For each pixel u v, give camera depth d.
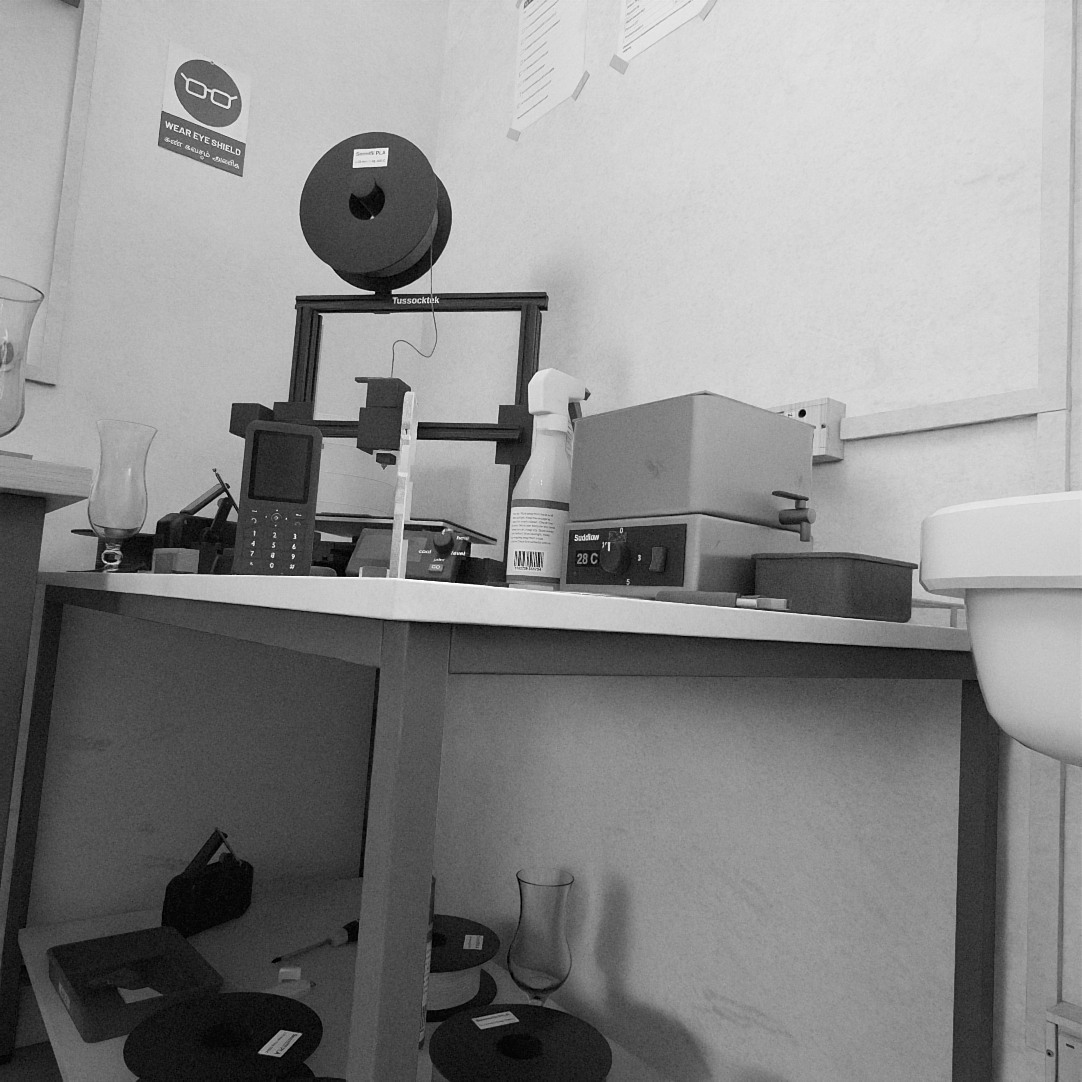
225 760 1.529
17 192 1.349
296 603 0.461
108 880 1.406
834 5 1.032
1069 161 0.783
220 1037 0.913
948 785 0.824
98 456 1.412
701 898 1.049
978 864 0.742
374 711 1.674
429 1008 1.104
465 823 1.476
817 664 0.590
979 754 0.751
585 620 0.442
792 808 0.959
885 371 0.925
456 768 1.518
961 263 0.869
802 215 1.037
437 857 1.536
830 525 0.959
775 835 0.973
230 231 1.558
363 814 1.694
